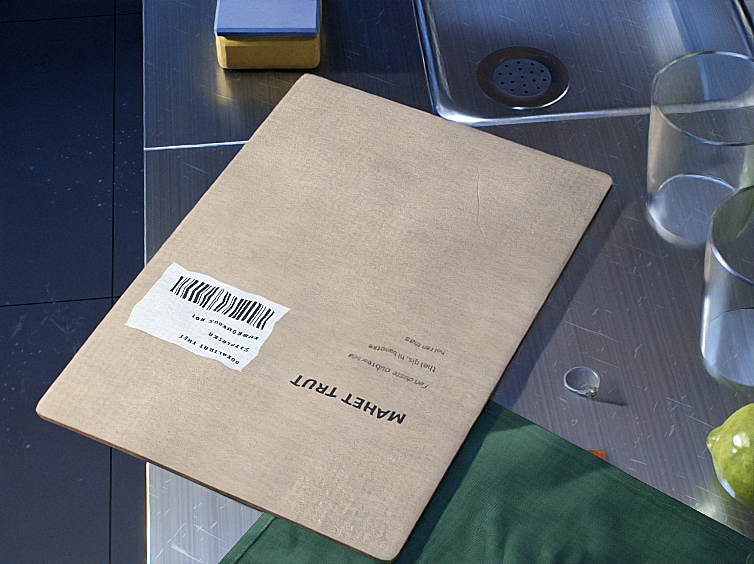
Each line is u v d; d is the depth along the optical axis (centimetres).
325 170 92.8
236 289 86.5
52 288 209.8
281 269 87.5
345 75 99.1
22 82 237.6
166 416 80.7
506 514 76.9
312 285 86.7
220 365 82.9
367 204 90.9
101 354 83.6
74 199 221.0
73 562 181.6
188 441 79.6
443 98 97.7
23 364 201.1
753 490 74.1
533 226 89.7
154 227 90.3
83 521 185.3
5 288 209.8
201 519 77.0
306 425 80.2
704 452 79.6
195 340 84.1
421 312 85.4
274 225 89.8
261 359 83.2
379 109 96.3
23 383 199.1
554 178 92.3
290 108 96.4
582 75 110.9
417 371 82.6
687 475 78.7
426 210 90.5
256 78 98.9
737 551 75.6
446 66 111.6
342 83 98.6
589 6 116.1
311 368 82.7
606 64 111.7
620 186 92.4
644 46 113.0
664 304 86.3
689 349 84.1
